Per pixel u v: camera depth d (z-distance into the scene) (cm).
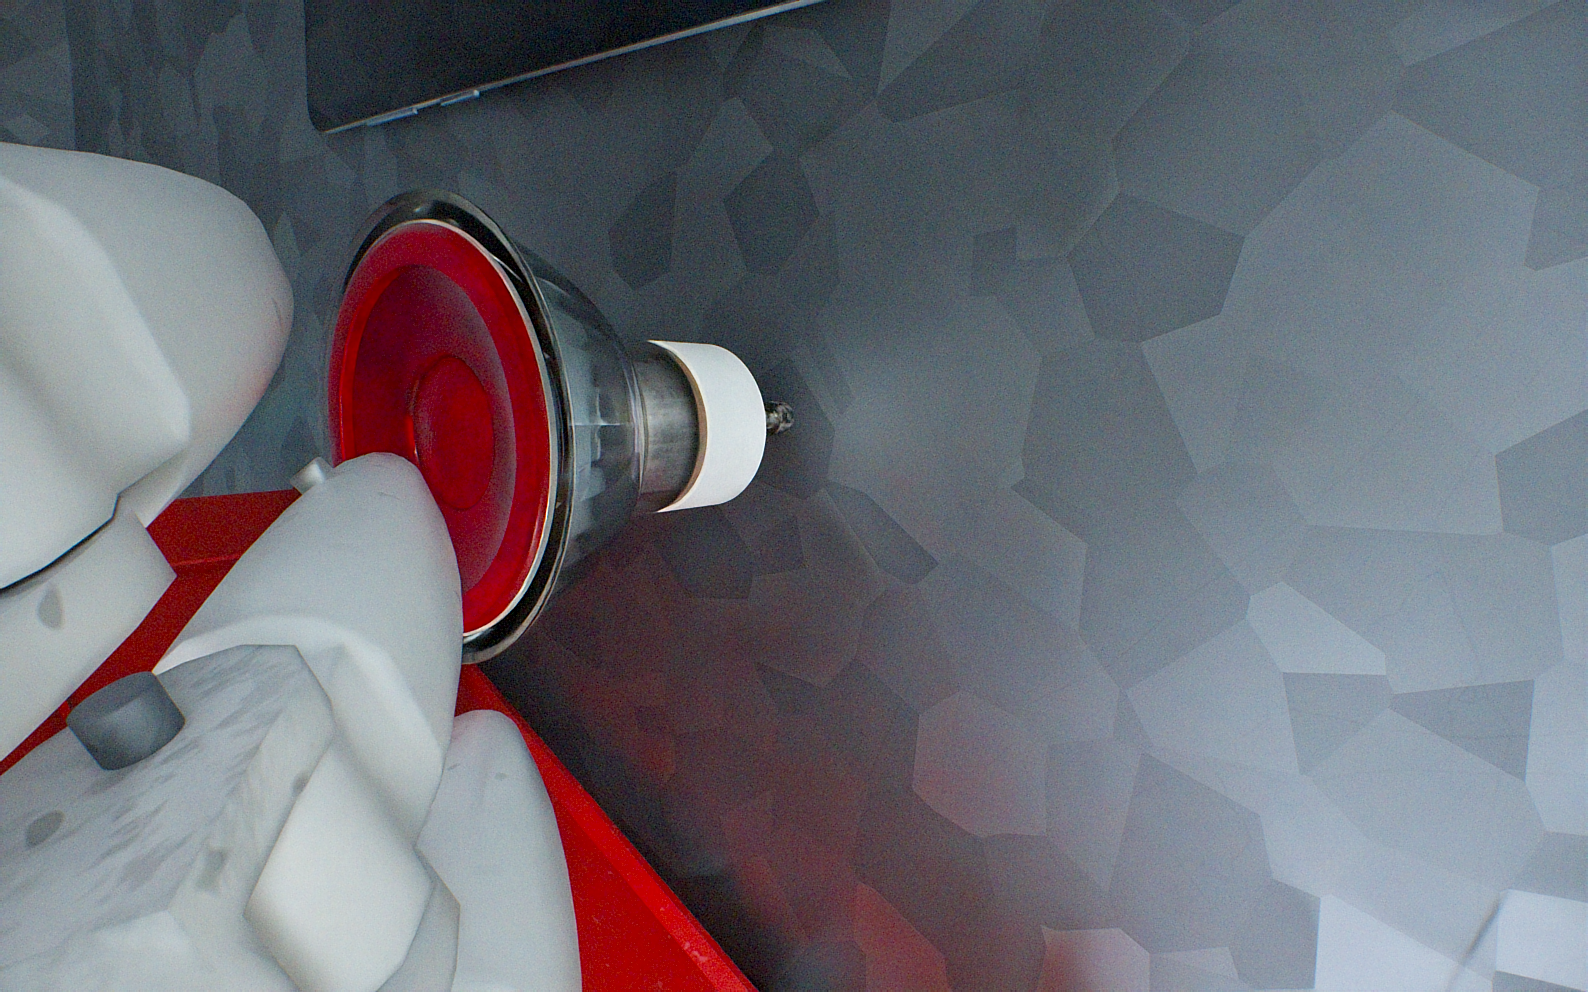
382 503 5.6
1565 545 8.1
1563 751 8.3
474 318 9.2
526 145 16.6
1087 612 11.0
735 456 12.0
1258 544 9.7
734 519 14.5
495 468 9.5
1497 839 8.7
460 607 5.9
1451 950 9.1
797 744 14.3
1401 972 9.4
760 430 12.3
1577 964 8.5
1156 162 9.9
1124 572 10.7
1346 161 8.8
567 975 5.3
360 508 5.3
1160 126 9.8
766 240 13.4
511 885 5.3
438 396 9.8
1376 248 8.7
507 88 16.7
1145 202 10.0
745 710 14.9
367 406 10.8
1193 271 9.8
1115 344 10.4
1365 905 9.5
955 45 11.2
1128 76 10.0
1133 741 10.9
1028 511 11.3
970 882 12.6
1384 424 8.9
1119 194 10.2
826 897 14.3
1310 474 9.4
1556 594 8.2
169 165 27.7
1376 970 9.5
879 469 12.6
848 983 14.2
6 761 13.4
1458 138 8.2
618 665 16.9
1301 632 9.6
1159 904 10.9
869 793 13.5
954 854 12.7
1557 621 8.2
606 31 14.2
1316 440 9.3
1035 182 10.8
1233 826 10.3
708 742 15.6
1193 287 9.8
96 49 30.2
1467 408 8.4
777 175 13.1
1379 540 9.0
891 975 13.7
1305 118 9.0
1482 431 8.4
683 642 15.7
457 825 5.7
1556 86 7.8
